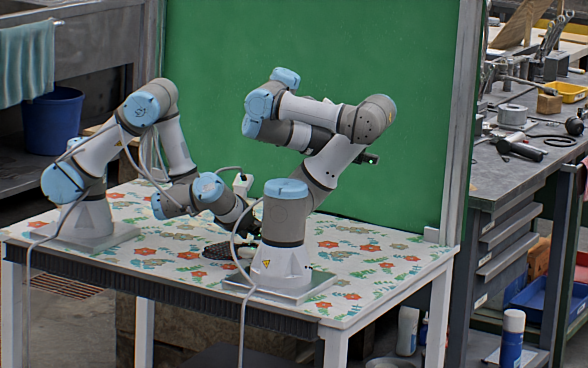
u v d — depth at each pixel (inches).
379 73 130.25
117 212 130.05
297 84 116.03
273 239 112.12
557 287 167.58
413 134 129.77
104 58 228.89
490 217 139.99
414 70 128.54
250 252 114.36
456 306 138.10
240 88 136.61
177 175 117.81
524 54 197.08
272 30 134.18
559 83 184.48
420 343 168.12
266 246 112.59
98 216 120.37
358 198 133.76
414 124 129.54
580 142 158.48
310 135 118.08
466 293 137.40
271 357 132.79
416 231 131.51
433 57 127.56
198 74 138.79
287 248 112.25
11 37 200.93
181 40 138.40
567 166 151.37
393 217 132.13
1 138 240.93
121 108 113.59
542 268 195.34
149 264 117.02
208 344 161.82
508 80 180.58
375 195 132.50
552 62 190.87
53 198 114.69
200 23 137.54
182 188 114.36
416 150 129.94
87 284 197.77
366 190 133.04
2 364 124.69
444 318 129.76
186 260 118.76
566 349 188.20
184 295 112.76
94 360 172.25
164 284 113.22
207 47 137.94
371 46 130.28
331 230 130.02
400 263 122.46
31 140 232.13
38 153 232.32
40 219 126.13
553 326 168.77
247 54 135.64
